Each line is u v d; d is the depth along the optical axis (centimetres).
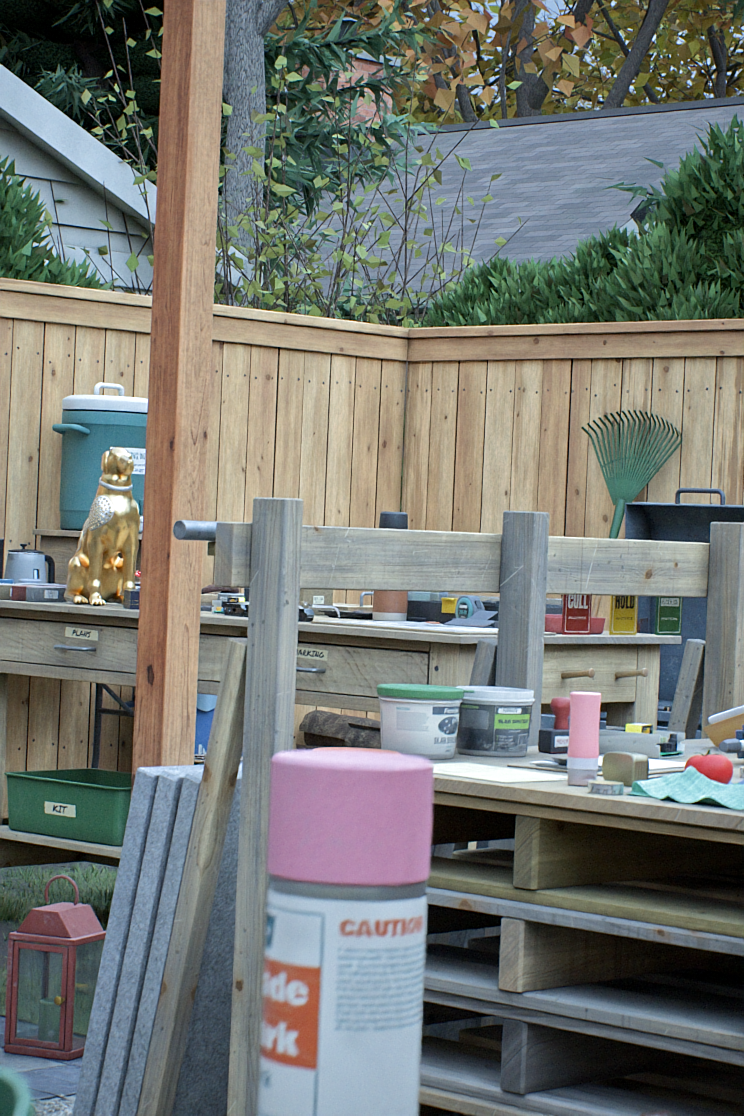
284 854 113.5
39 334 933.5
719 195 1104.4
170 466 530.4
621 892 332.8
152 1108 382.6
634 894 331.4
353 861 112.2
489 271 1201.7
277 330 1013.2
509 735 373.6
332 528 383.0
